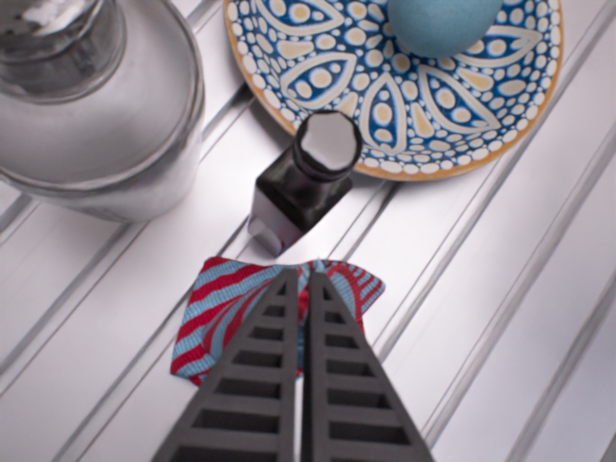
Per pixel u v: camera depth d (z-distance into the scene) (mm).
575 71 337
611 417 303
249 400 100
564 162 324
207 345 185
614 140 341
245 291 273
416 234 301
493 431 290
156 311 271
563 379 307
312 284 133
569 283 312
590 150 328
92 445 256
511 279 306
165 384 266
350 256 292
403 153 282
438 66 314
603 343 309
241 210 286
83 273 269
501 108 301
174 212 280
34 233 267
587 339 312
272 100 267
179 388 267
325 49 303
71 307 275
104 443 257
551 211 317
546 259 313
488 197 317
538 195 317
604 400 304
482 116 304
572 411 300
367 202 299
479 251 305
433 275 308
